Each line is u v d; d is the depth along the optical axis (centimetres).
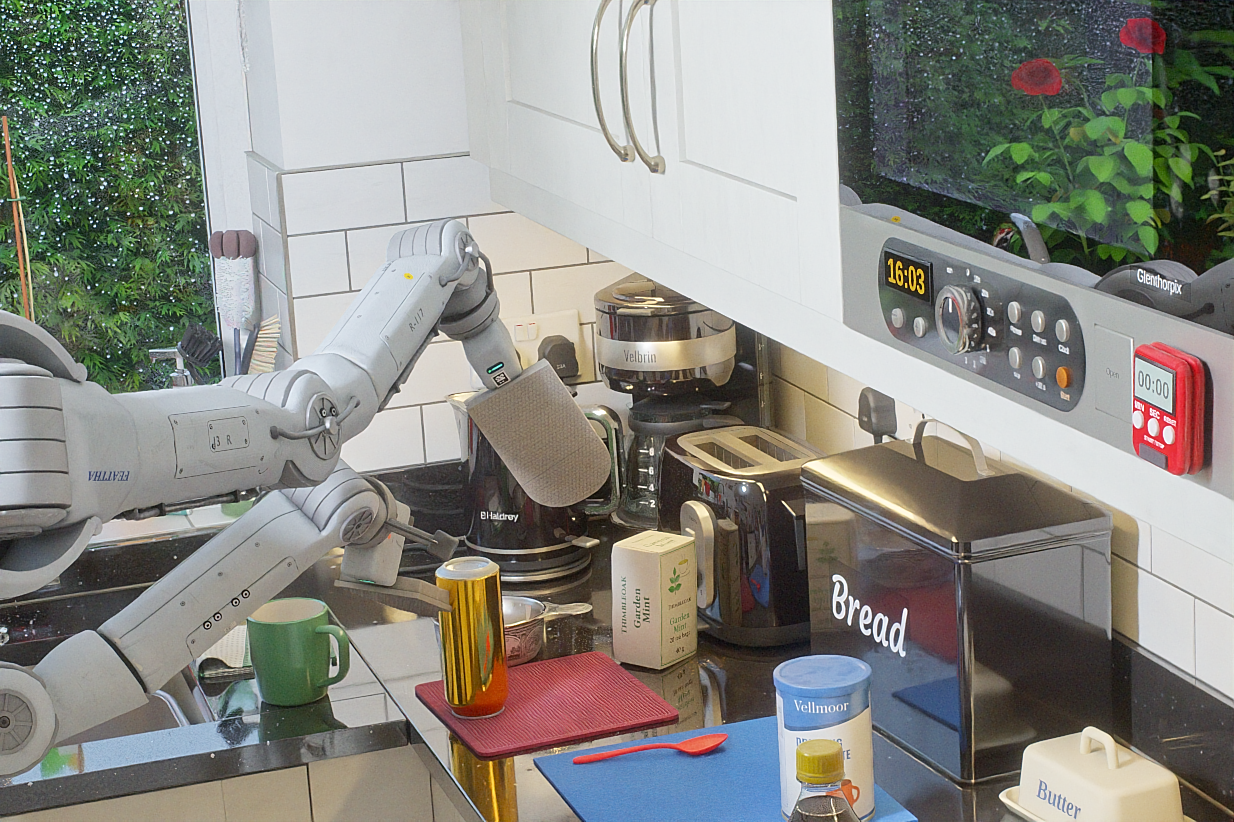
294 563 234.4
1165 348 154.9
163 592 230.6
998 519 232.0
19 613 303.6
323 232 310.9
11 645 292.5
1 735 221.4
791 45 208.7
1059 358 170.1
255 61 318.2
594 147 264.4
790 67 211.6
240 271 326.0
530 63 286.0
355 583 250.9
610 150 259.3
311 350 313.3
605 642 280.5
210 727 261.8
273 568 233.3
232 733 259.7
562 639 282.4
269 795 260.6
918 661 239.8
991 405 186.4
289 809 261.6
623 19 249.7
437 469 320.6
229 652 280.7
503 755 249.3
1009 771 236.0
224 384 218.5
